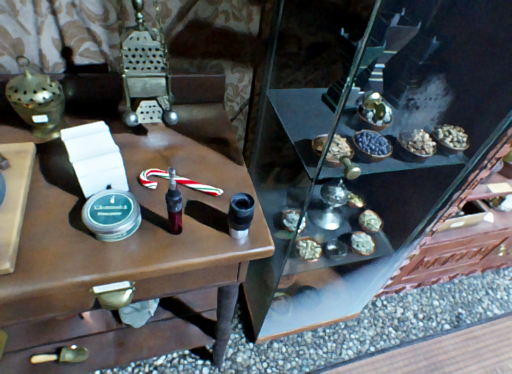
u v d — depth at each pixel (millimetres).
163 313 963
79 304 556
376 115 467
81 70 691
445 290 1476
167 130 707
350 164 541
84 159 508
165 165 635
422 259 1196
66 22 619
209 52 734
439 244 1128
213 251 521
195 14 672
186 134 707
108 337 897
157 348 896
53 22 614
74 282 459
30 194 544
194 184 596
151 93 571
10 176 541
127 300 559
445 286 1491
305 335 1249
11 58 638
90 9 611
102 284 479
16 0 570
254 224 569
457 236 1136
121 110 732
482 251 1328
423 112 526
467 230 1162
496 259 1468
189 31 695
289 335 1234
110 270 475
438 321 1369
